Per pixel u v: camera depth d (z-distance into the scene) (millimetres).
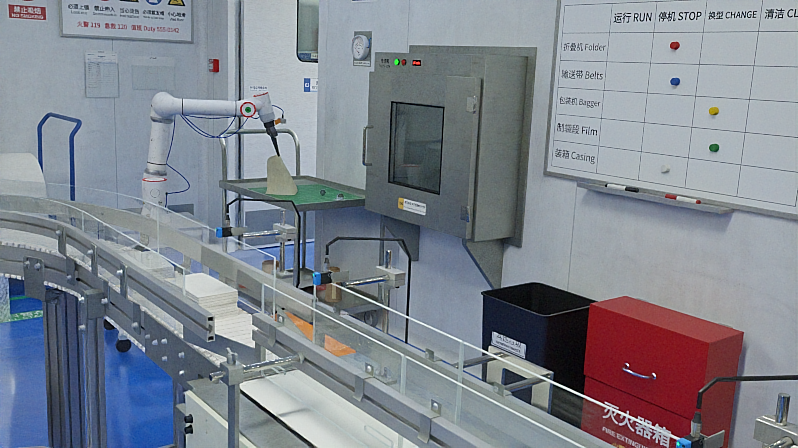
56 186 5431
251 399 1424
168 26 5683
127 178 5714
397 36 4039
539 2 3270
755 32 2550
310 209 3872
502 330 3067
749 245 2640
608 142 3040
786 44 2476
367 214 4392
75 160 5475
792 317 2547
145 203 3912
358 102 4366
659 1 2814
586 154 3129
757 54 2550
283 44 5830
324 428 1273
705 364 2520
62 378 2469
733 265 2691
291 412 1325
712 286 2760
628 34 2927
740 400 2715
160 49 5689
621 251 3051
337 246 4667
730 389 2653
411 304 4142
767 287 2604
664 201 2779
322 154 4705
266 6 5689
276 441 1236
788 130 2493
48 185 5399
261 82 5771
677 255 2858
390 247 4247
